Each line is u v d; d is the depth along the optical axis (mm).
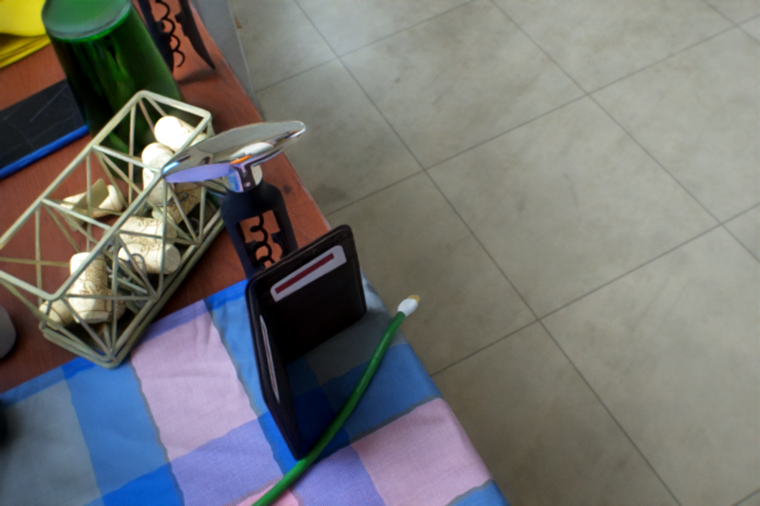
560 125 1739
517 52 1889
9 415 510
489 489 452
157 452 485
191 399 504
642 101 1757
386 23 1999
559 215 1596
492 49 1904
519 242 1567
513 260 1544
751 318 1422
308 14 2050
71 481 480
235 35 1239
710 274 1483
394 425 480
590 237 1558
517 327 1457
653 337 1418
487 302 1494
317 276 454
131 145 559
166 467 479
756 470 1264
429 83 1856
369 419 485
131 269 547
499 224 1598
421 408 483
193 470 476
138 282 533
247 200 432
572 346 1423
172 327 538
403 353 508
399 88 1856
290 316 467
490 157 1704
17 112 668
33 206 488
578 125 1734
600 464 1294
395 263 1566
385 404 489
